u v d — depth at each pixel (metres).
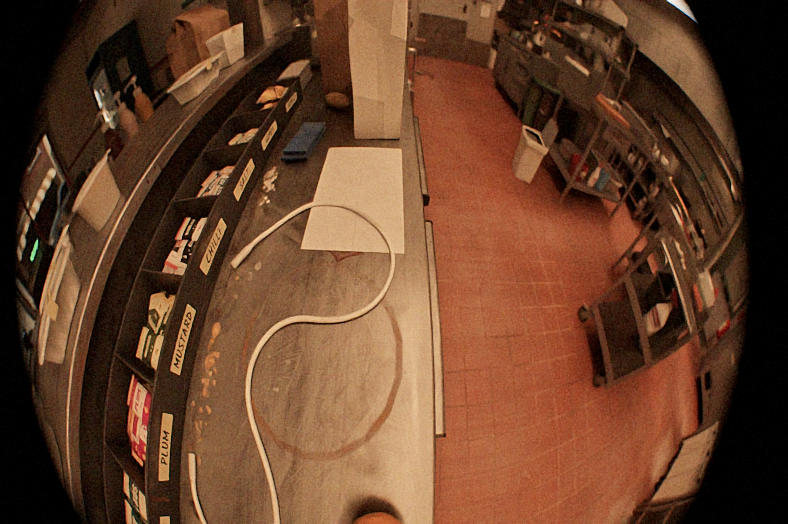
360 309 0.285
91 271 0.131
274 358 0.257
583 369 1.019
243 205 0.375
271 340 0.268
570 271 1.385
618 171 2.033
